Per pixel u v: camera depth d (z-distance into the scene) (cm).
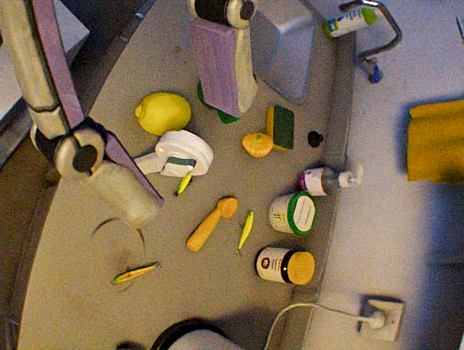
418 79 74.8
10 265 101.6
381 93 83.5
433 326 48.0
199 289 58.2
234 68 9.2
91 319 43.9
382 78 85.2
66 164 5.6
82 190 46.0
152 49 55.9
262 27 96.7
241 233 66.2
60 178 44.2
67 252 43.2
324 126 89.7
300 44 93.6
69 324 41.3
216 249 61.7
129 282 49.4
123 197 7.8
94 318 44.3
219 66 9.2
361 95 89.1
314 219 71.1
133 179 7.7
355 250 70.8
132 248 50.6
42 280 39.7
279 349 69.5
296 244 77.2
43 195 98.2
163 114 48.8
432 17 76.7
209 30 8.3
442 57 70.2
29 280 38.3
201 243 56.8
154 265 52.9
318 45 93.3
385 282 61.3
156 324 51.5
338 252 74.1
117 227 49.3
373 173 75.9
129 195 7.9
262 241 69.9
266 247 70.5
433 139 58.9
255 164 70.4
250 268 66.9
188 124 60.1
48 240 41.4
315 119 87.0
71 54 63.8
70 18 56.9
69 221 44.1
